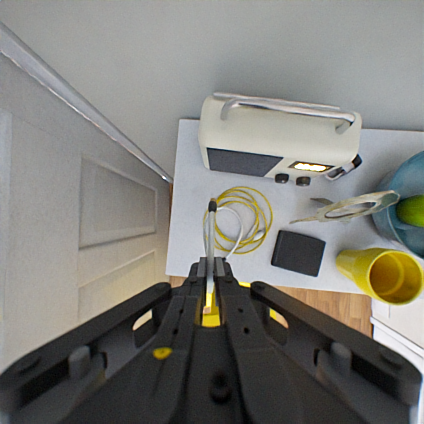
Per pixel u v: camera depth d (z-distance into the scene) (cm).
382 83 27.2
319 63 24.7
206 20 20.5
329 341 5.3
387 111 33.3
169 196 119.8
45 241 33.1
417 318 86.5
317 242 34.7
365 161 36.7
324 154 22.4
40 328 32.1
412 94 28.8
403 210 33.2
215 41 22.8
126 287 62.9
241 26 20.8
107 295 52.1
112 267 54.2
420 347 83.8
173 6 19.3
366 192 36.4
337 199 36.6
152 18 20.7
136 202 71.3
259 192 37.0
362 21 19.3
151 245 86.4
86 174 44.7
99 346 5.5
